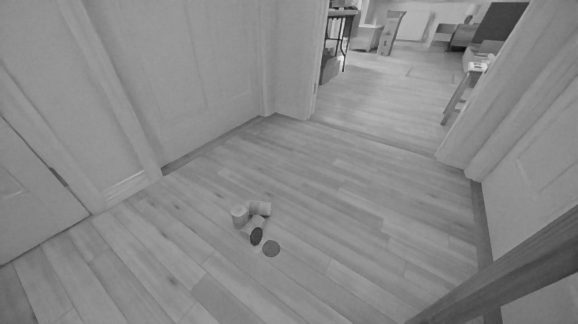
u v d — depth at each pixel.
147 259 0.797
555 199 0.658
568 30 0.825
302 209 1.005
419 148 1.461
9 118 0.643
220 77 1.340
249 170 1.234
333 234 0.898
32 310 0.660
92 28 0.720
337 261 0.804
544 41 0.871
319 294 0.711
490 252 0.842
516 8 3.252
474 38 3.668
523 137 0.967
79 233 0.881
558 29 0.837
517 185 0.862
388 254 0.830
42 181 0.768
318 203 1.038
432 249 0.851
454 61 3.891
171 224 0.924
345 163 1.306
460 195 1.100
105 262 0.785
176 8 0.978
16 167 0.700
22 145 0.693
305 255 0.821
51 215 0.828
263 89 1.685
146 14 0.891
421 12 4.828
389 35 4.047
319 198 1.065
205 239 0.869
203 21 1.107
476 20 4.473
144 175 1.081
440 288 0.733
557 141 0.759
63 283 0.724
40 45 0.646
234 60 1.384
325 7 1.371
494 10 3.384
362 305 0.687
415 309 0.681
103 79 0.790
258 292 0.712
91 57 0.740
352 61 3.730
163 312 0.662
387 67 3.407
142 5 0.868
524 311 0.596
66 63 0.706
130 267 0.772
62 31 0.672
